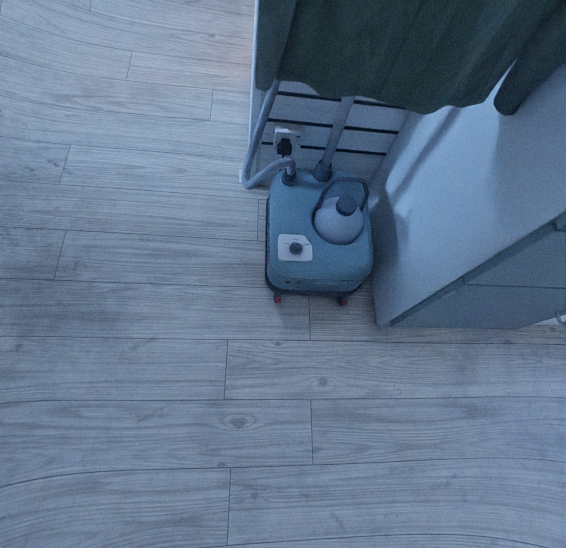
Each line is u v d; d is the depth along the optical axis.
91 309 1.112
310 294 1.146
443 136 0.862
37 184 1.250
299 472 1.020
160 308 1.144
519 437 1.149
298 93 0.990
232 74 1.593
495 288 0.790
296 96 1.000
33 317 1.078
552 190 0.548
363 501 1.014
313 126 1.103
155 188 1.312
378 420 1.107
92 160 1.319
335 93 0.583
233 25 1.724
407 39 0.504
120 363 1.064
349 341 1.192
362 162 1.262
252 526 0.953
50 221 1.204
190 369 1.086
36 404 0.992
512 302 0.892
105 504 0.928
